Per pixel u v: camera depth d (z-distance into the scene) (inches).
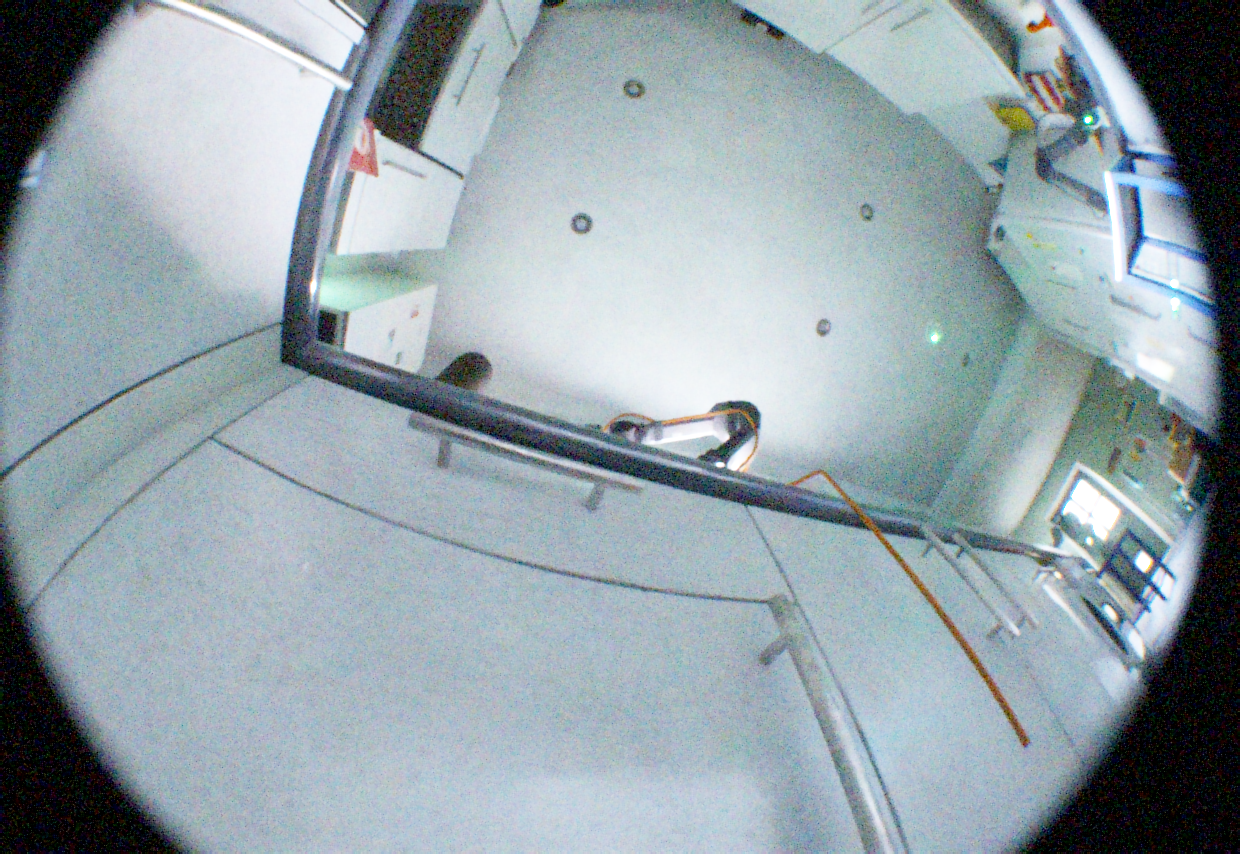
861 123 55.90
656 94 55.59
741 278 69.63
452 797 3.47
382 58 9.38
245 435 8.36
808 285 70.24
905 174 59.70
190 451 6.66
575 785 4.32
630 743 5.37
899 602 11.70
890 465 89.43
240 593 4.71
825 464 87.44
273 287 10.73
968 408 84.07
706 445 83.13
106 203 2.50
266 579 5.36
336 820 2.21
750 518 14.95
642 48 51.56
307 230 11.21
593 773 4.62
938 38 23.04
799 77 52.82
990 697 6.33
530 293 69.55
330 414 11.25
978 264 67.06
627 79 54.29
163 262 5.16
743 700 6.79
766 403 80.07
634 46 51.37
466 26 30.50
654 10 47.79
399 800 3.06
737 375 77.32
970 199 60.28
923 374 78.96
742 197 63.52
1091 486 76.44
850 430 84.00
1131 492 47.61
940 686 7.26
